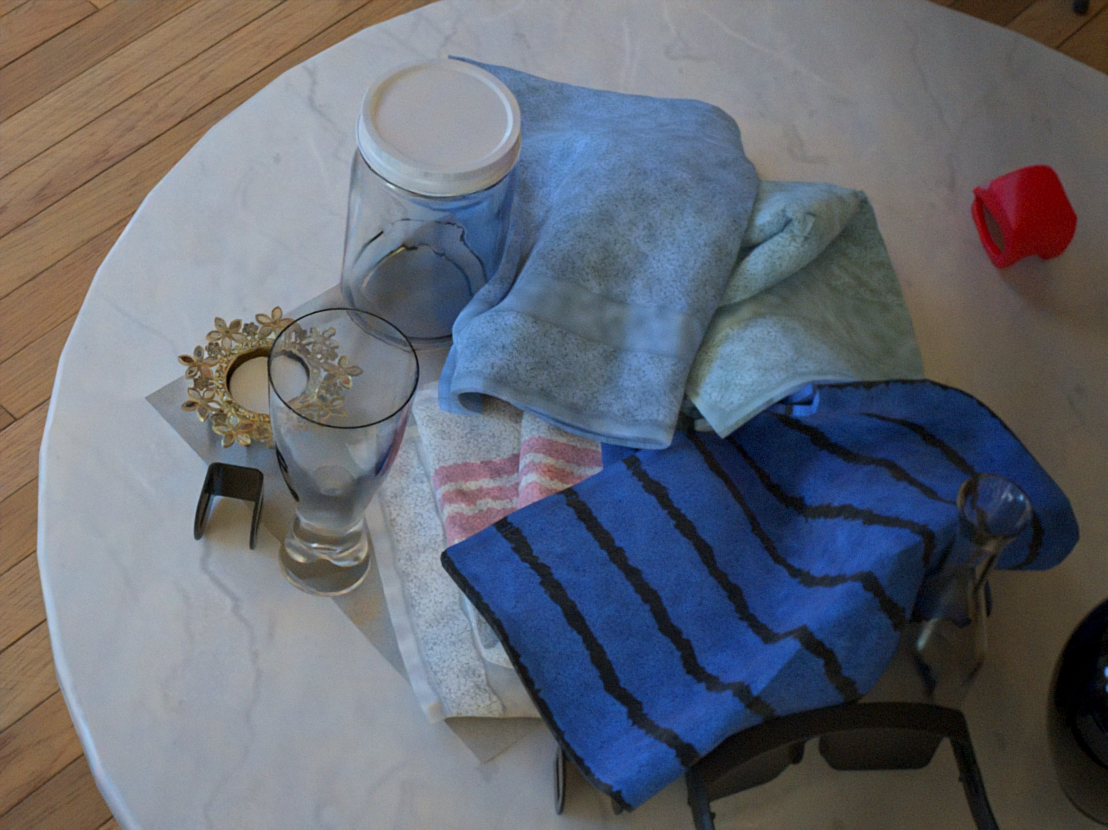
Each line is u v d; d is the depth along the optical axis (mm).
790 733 915
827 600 914
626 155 1086
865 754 952
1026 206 1104
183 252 1139
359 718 977
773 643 935
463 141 1013
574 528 991
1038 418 1079
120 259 1136
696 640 953
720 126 1154
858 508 956
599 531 989
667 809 949
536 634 955
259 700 982
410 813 949
